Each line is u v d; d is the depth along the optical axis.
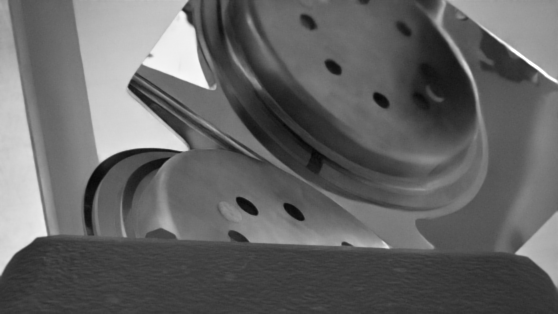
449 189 0.190
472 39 0.178
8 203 0.324
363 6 0.178
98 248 0.074
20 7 0.306
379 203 0.193
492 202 0.190
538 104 0.181
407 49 0.180
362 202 0.193
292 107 0.187
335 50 0.182
